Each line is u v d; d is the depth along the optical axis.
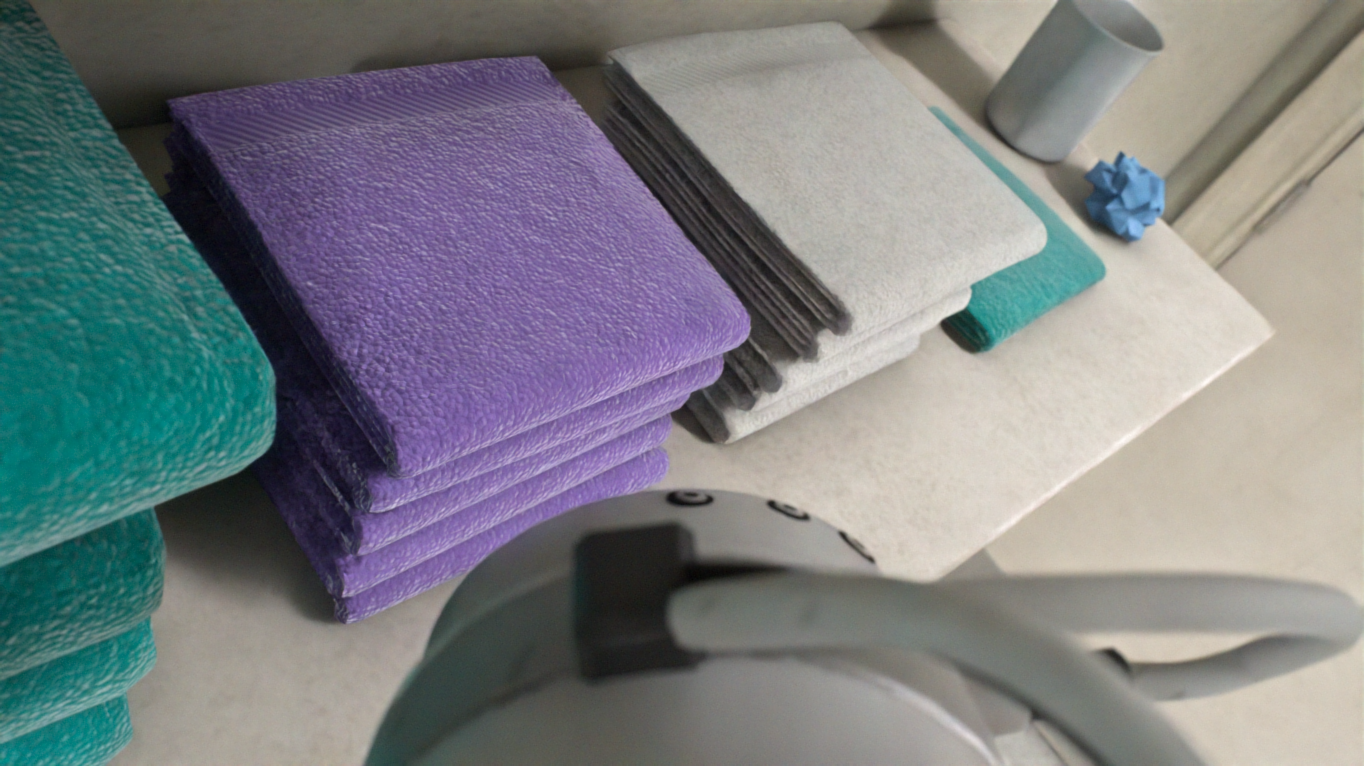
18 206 0.198
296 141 0.341
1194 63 1.392
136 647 0.259
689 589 0.102
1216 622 0.102
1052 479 0.555
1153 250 0.751
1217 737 2.013
